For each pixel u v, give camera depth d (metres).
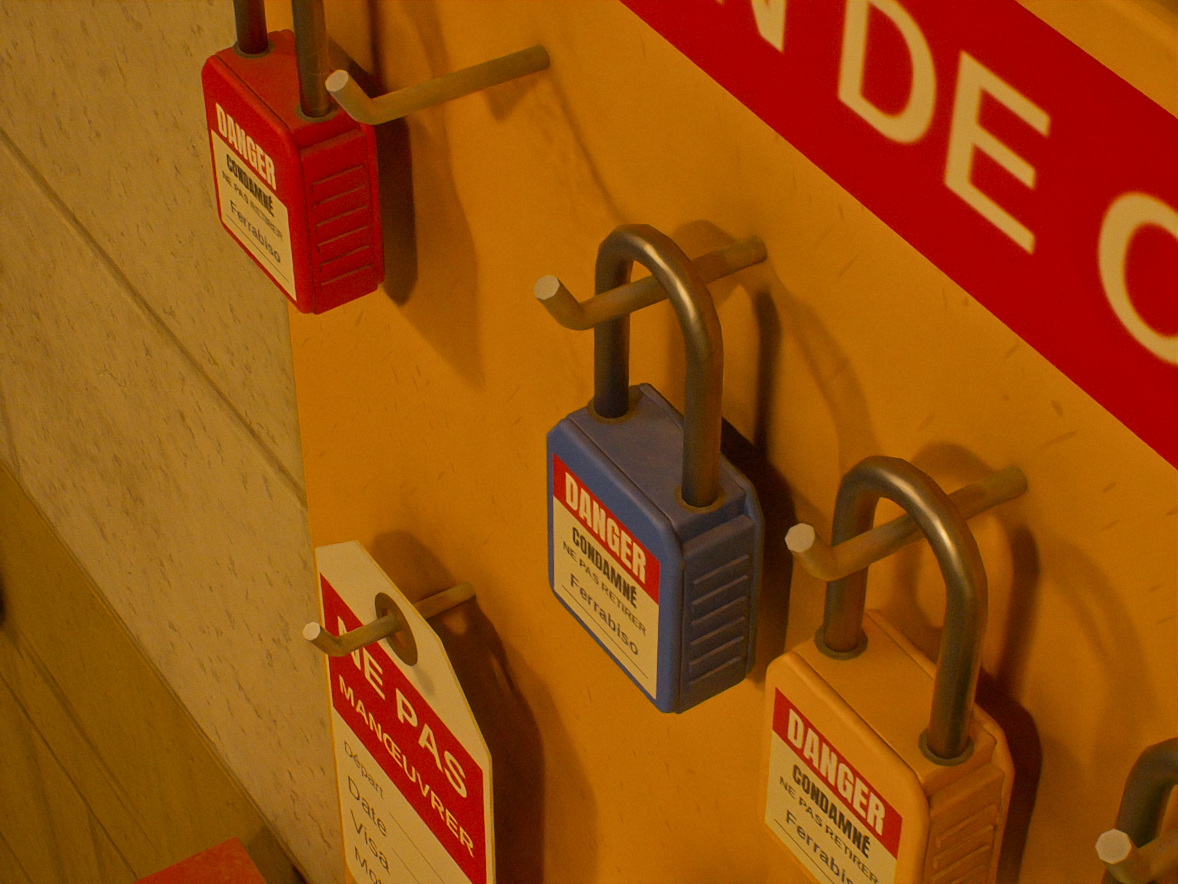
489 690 0.589
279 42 0.502
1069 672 0.376
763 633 0.457
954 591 0.351
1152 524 0.344
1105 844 0.307
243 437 0.699
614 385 0.420
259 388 0.671
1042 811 0.398
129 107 0.670
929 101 0.348
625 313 0.392
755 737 0.477
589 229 0.452
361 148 0.489
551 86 0.442
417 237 0.519
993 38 0.330
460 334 0.520
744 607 0.428
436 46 0.476
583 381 0.479
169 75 0.633
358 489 0.611
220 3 0.584
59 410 0.863
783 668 0.389
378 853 0.648
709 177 0.408
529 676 0.564
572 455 0.424
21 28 0.725
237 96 0.491
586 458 0.420
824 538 0.423
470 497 0.551
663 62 0.406
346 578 0.582
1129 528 0.348
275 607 0.738
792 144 0.382
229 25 0.585
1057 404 0.351
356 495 0.614
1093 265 0.331
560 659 0.544
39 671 1.071
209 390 0.709
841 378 0.398
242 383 0.681
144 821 1.012
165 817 0.976
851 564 0.351
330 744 0.746
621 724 0.530
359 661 0.598
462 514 0.559
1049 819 0.397
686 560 0.410
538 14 0.436
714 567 0.415
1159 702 0.359
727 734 0.487
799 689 0.387
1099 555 0.357
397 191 0.519
